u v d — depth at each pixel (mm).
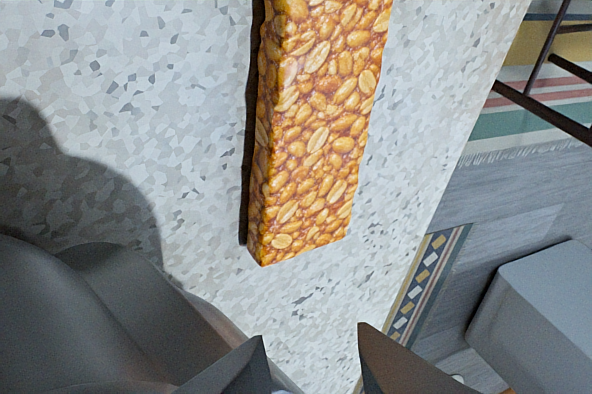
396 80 272
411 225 347
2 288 152
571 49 2038
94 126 207
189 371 162
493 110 2001
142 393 132
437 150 319
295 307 332
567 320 2516
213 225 264
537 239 2764
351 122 249
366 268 347
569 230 2896
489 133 2065
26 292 153
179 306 181
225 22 211
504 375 2726
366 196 309
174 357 165
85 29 187
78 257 197
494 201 2358
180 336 172
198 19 205
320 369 386
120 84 203
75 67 192
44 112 195
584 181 2678
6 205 206
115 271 190
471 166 2131
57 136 202
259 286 305
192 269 272
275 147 236
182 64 211
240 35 217
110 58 196
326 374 394
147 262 196
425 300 2515
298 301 330
